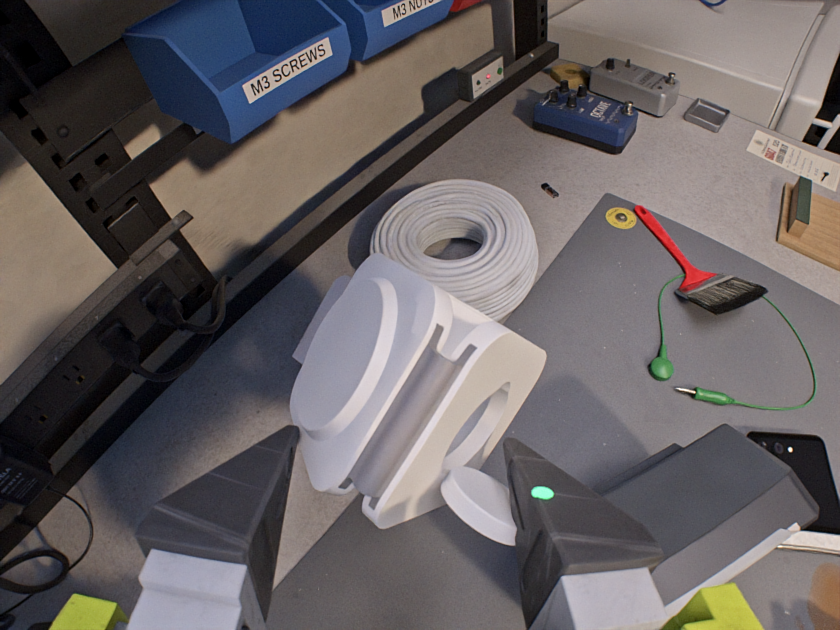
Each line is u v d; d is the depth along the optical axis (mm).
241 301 477
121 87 282
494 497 135
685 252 443
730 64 616
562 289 441
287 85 260
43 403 315
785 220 438
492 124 636
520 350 135
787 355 353
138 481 389
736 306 349
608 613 78
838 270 395
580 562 87
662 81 586
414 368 114
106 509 374
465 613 289
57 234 413
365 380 120
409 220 456
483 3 753
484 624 282
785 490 175
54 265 425
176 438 412
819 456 281
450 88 816
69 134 268
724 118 562
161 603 75
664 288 419
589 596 83
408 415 109
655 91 569
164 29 279
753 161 518
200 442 406
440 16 336
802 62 625
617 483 246
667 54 659
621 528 97
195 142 499
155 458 402
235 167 563
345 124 671
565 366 392
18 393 302
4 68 225
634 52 701
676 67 665
